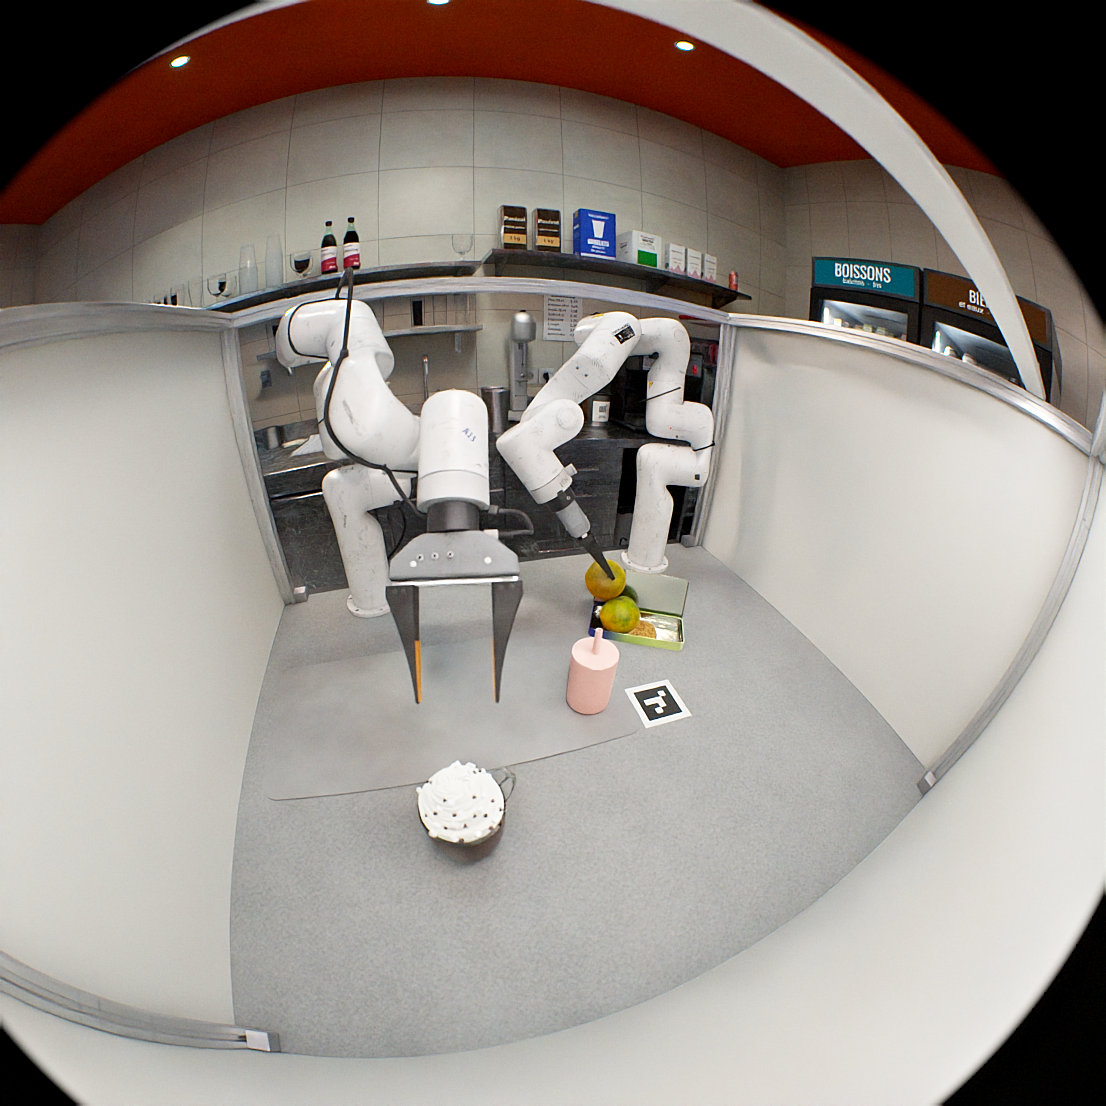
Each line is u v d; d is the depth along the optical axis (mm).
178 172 619
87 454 236
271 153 785
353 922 363
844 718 577
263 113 568
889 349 378
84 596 242
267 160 807
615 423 1783
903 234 675
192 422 465
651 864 426
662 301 687
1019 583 257
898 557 507
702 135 992
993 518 294
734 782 511
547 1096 83
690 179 1222
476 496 391
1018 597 261
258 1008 241
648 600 826
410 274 1359
